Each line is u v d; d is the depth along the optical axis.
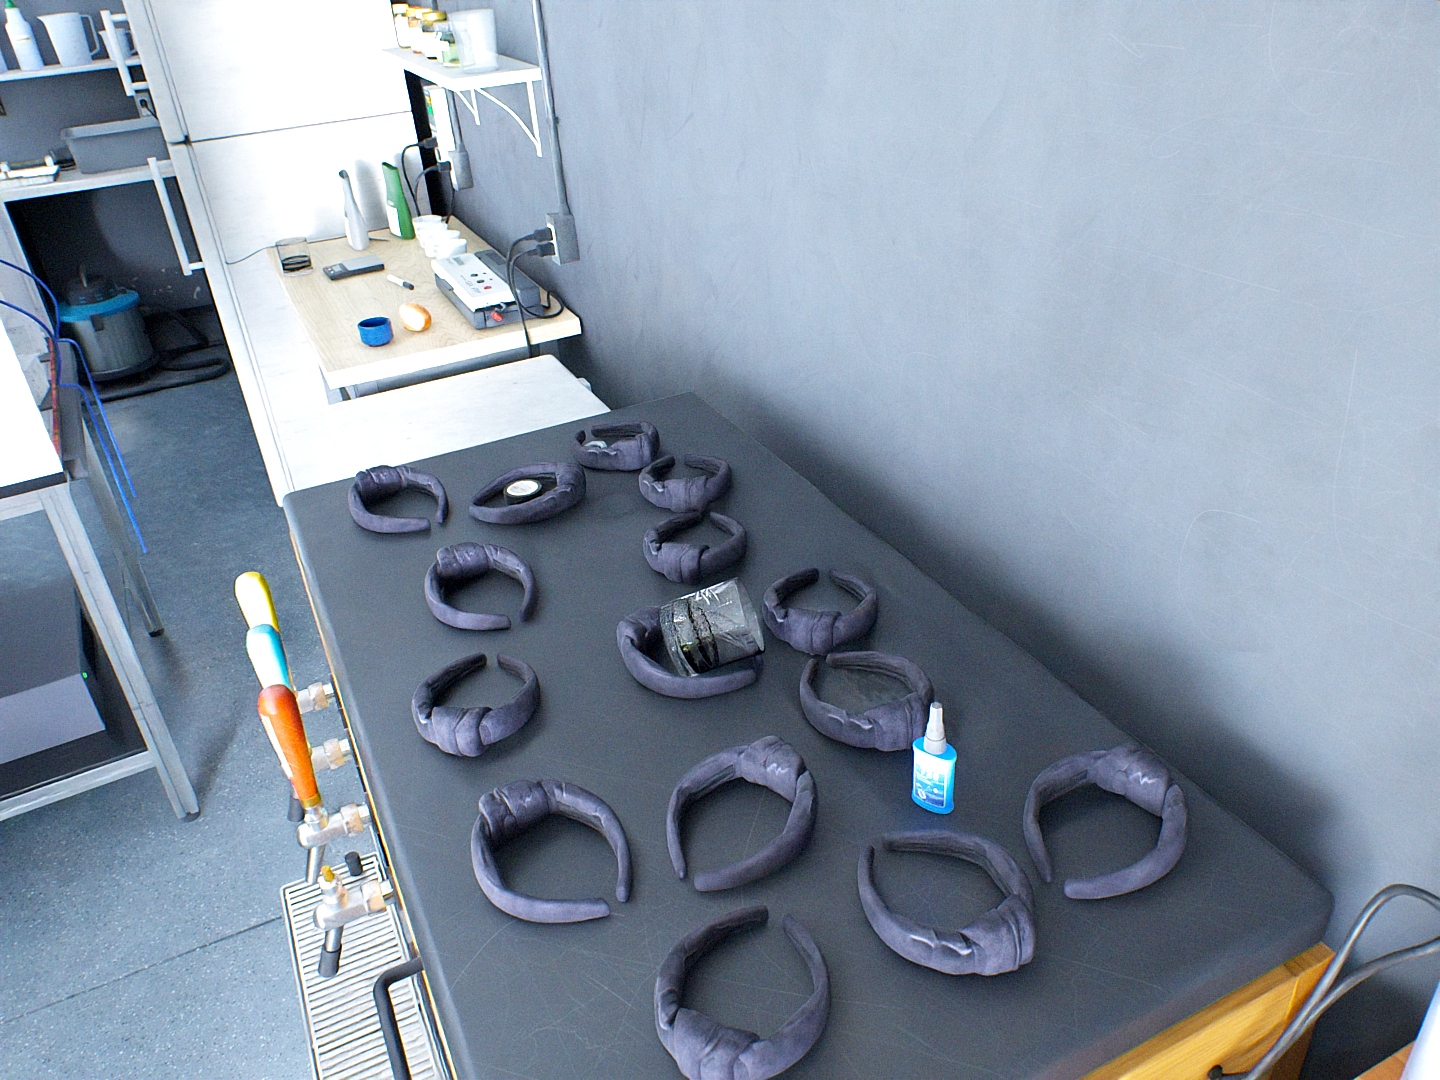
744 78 1.566
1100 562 1.159
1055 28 1.009
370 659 1.224
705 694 1.120
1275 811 1.031
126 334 4.845
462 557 1.328
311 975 1.515
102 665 2.657
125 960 2.182
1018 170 1.106
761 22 1.481
